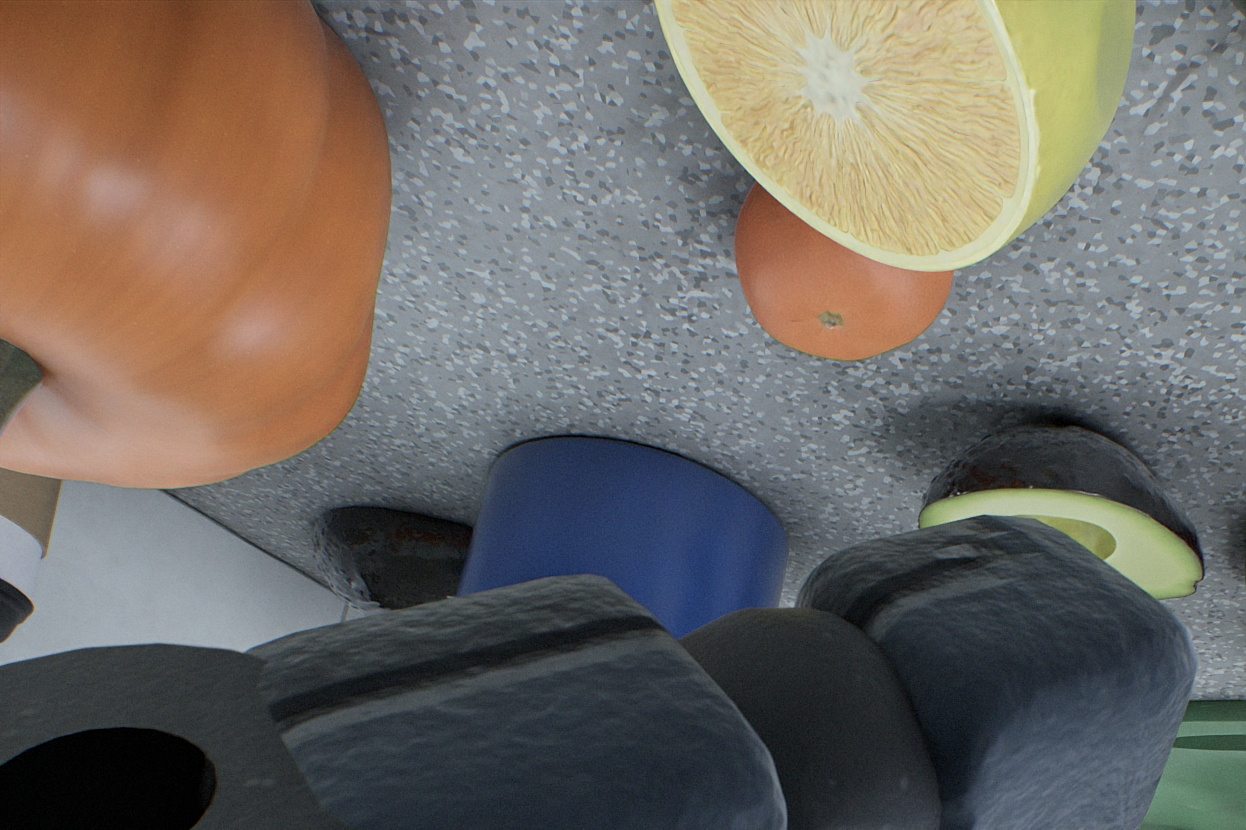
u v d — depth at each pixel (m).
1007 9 0.189
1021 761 0.052
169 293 0.256
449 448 0.477
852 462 0.437
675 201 0.329
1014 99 0.201
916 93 0.212
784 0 0.212
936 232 0.237
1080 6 0.197
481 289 0.379
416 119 0.317
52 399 0.300
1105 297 0.335
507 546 0.446
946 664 0.051
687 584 0.444
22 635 0.509
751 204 0.298
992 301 0.344
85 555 0.530
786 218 0.290
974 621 0.053
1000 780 0.052
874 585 0.054
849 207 0.246
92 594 0.533
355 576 0.544
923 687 0.051
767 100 0.234
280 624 0.614
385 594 0.547
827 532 0.489
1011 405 0.389
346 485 0.523
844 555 0.056
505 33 0.286
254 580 0.600
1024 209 0.219
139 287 0.252
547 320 0.389
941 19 0.196
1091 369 0.365
